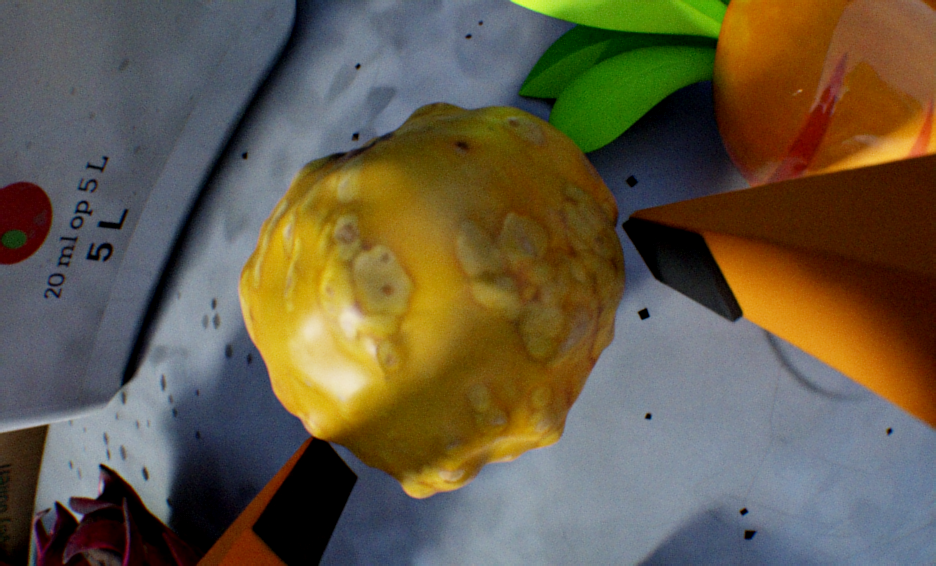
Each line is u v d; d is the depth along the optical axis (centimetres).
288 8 13.3
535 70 12.0
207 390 15.3
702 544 11.1
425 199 5.6
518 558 12.3
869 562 9.5
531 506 12.3
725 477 11.0
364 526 13.6
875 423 9.9
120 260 13.0
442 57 13.3
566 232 6.2
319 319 5.7
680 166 11.6
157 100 11.1
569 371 6.8
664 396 11.6
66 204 10.1
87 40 8.1
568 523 12.0
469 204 5.7
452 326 5.6
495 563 12.5
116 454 16.9
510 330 5.9
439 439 6.4
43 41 7.0
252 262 7.1
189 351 15.5
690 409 11.4
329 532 7.6
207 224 15.4
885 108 5.4
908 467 9.4
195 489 15.5
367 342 5.6
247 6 11.8
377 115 13.8
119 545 10.2
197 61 11.5
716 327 11.3
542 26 12.6
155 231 13.8
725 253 5.1
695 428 11.3
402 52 13.7
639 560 11.5
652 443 11.6
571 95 10.3
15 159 7.9
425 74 13.4
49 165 9.0
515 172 6.1
